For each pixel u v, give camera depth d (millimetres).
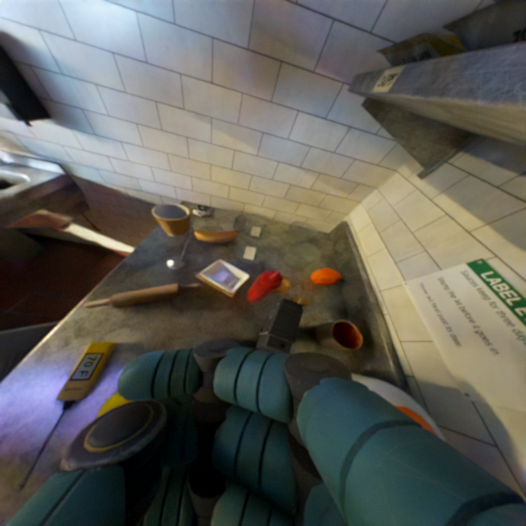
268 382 70
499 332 244
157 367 82
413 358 337
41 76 439
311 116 450
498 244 277
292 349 409
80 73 425
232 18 329
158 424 74
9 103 439
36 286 1099
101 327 354
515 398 215
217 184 676
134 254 488
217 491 75
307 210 745
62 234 1199
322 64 368
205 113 471
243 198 725
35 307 1023
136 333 361
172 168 635
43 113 496
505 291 251
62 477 55
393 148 495
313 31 332
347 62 362
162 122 502
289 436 70
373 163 539
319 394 57
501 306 250
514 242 261
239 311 443
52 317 1008
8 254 1078
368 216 608
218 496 74
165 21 341
